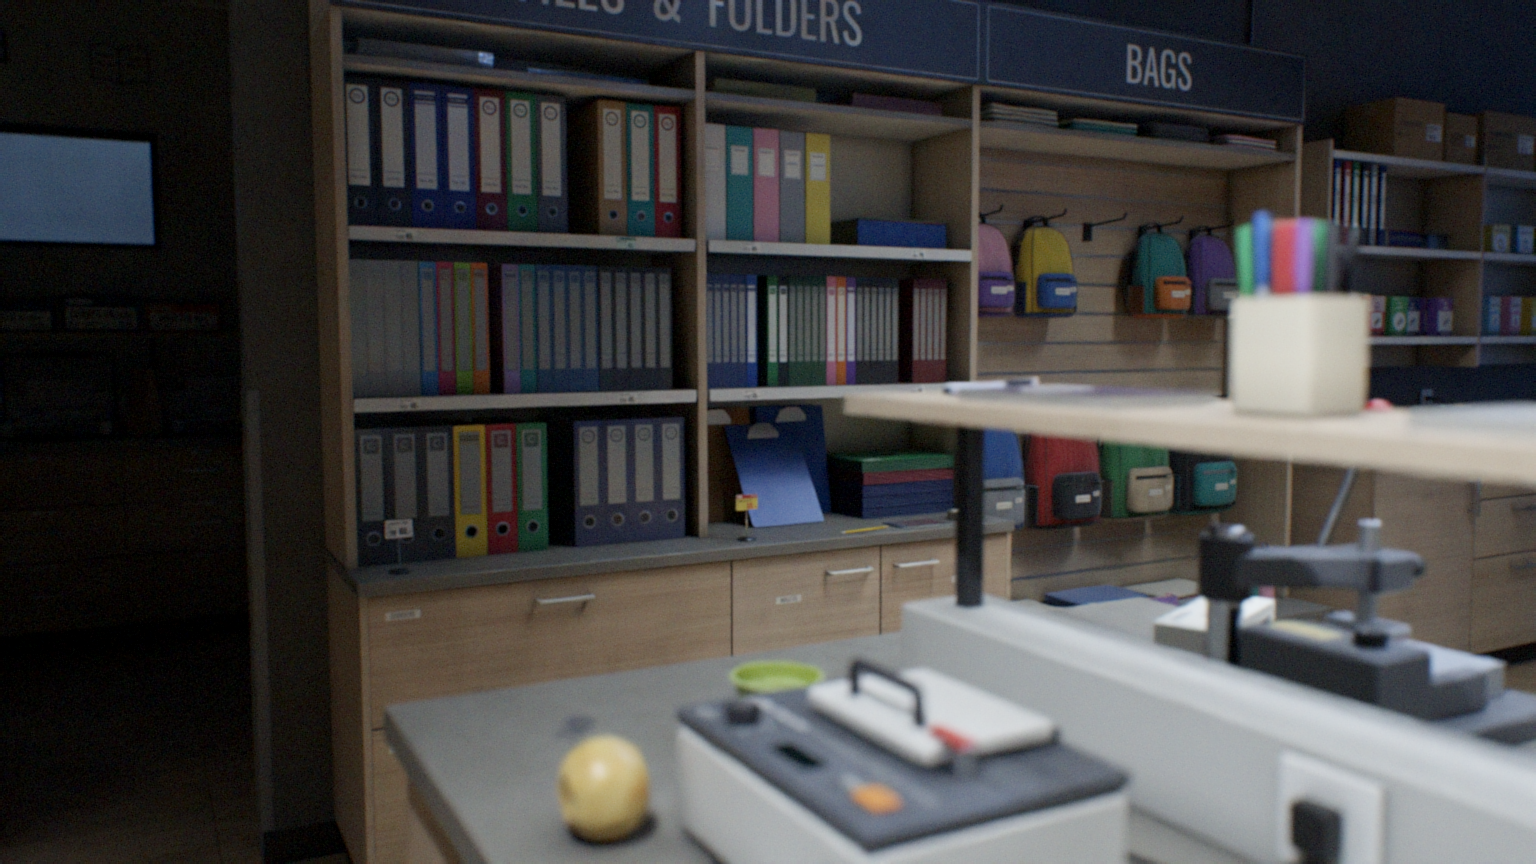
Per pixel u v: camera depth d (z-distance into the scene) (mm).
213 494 5243
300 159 2915
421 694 2642
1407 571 1276
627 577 2859
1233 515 4420
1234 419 926
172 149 5607
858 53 3243
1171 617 1542
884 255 3340
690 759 985
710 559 2945
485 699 1399
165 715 4191
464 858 1046
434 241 2750
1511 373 5383
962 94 3495
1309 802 878
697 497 3127
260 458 2914
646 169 3053
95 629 5122
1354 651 1147
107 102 5469
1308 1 4588
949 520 3408
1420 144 4579
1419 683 1146
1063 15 3573
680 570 2924
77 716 4184
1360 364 947
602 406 3302
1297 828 878
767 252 3164
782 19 3126
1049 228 3893
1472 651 4541
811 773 851
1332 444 810
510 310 2903
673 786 1125
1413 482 4301
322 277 2869
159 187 5699
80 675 4695
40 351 5408
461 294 2844
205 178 5681
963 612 1337
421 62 2713
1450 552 4434
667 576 2909
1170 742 1028
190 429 5261
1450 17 5008
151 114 5557
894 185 3712
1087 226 4070
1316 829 864
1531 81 5311
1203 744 996
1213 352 4409
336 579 2857
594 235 3040
